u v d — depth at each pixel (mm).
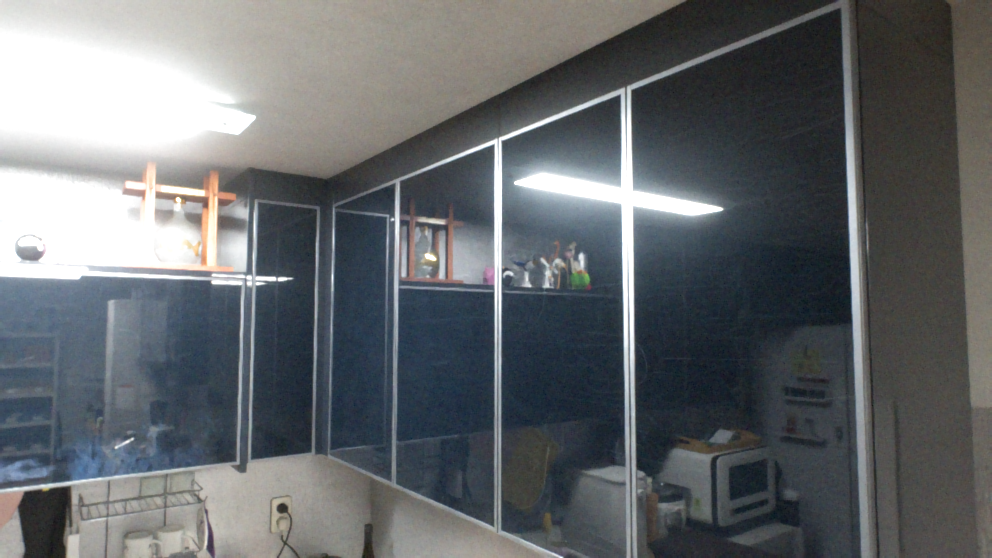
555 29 1032
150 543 1883
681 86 933
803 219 776
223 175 2040
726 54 874
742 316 837
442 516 2044
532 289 1193
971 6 932
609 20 1001
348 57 1141
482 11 973
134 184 1772
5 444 1543
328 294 2026
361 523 2442
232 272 1882
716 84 885
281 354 1957
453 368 1405
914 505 773
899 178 799
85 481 1636
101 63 1170
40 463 1583
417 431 1523
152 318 1749
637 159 996
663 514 927
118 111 1391
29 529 1784
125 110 1384
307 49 1108
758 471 809
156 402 1744
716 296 870
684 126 926
